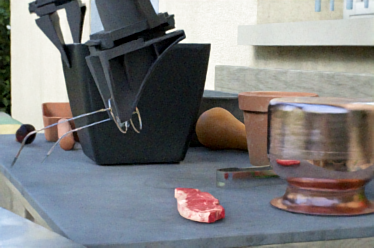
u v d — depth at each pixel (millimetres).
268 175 989
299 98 901
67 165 1163
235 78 1601
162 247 720
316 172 819
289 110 826
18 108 4978
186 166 1166
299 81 1349
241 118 1423
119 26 941
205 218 781
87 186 988
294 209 840
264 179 987
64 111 1509
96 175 1075
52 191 951
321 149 812
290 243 762
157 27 944
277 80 1426
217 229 760
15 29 5029
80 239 715
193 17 2064
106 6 939
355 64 1347
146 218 806
